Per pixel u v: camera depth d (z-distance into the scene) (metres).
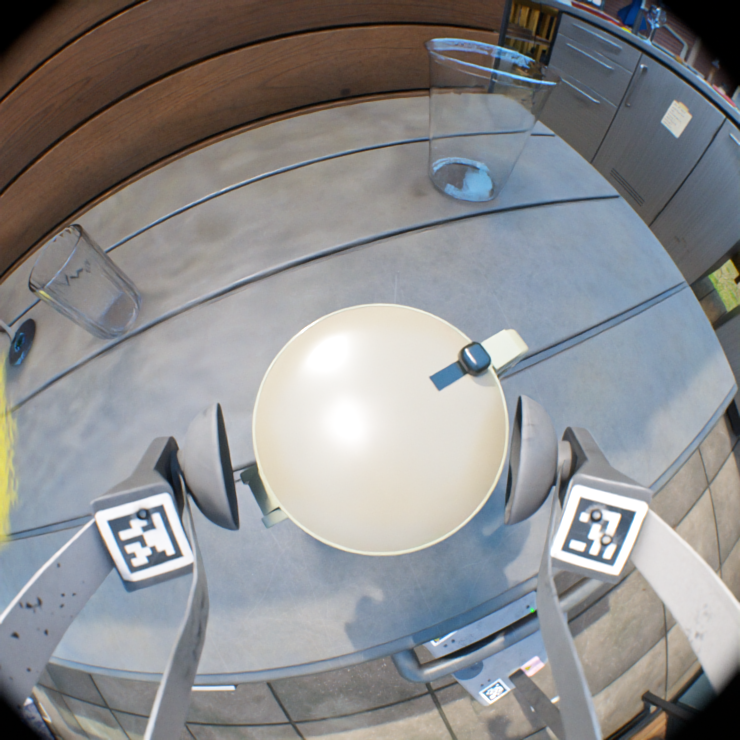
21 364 0.245
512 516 0.073
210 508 0.073
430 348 0.092
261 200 0.289
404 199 0.280
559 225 0.268
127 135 0.317
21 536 0.182
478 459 0.082
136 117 0.299
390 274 0.249
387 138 0.322
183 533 0.058
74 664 0.137
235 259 0.263
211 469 0.072
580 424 0.202
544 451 0.070
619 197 0.300
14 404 0.228
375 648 0.164
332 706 0.568
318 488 0.081
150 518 0.054
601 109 0.777
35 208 0.310
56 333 0.254
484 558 0.177
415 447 0.082
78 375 0.234
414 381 0.088
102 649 0.146
